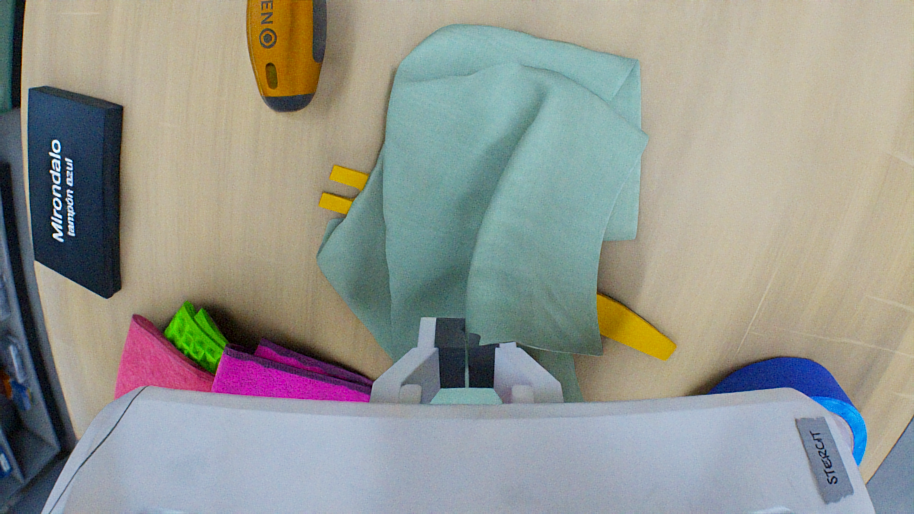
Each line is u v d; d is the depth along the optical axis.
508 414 0.118
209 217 0.249
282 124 0.224
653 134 0.201
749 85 0.186
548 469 0.104
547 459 0.107
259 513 0.092
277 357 0.253
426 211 0.207
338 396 0.260
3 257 1.394
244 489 0.097
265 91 0.190
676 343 0.234
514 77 0.188
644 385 0.246
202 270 0.263
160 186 0.248
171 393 0.119
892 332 0.212
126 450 0.101
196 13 0.209
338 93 0.215
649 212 0.213
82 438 0.099
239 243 0.252
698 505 0.094
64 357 0.321
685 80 0.190
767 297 0.218
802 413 0.113
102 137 0.225
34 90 0.222
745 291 0.219
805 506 0.090
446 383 0.161
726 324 0.227
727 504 0.093
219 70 0.219
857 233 0.199
